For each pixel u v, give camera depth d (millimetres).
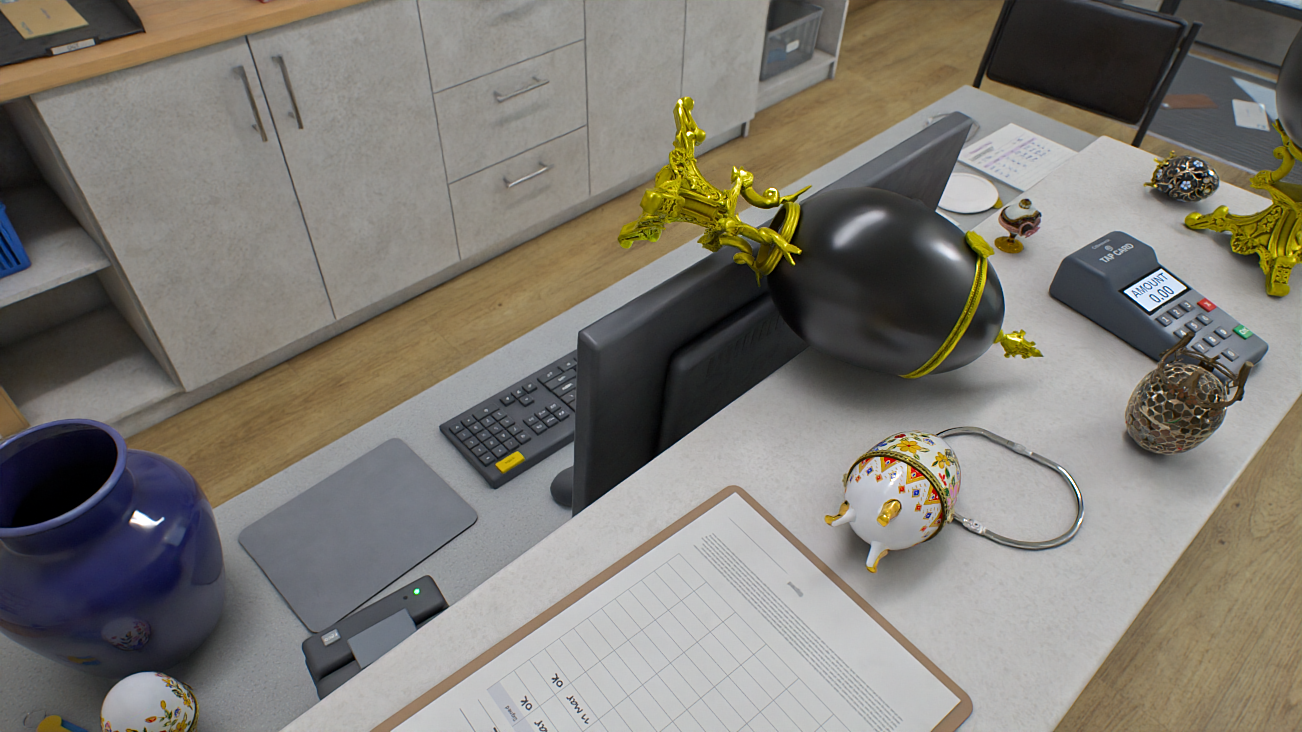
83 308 2282
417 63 2071
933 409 741
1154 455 709
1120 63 2177
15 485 804
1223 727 1667
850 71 3626
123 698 786
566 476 1090
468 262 2595
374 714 543
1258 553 1951
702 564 620
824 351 717
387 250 2307
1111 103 2225
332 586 1004
